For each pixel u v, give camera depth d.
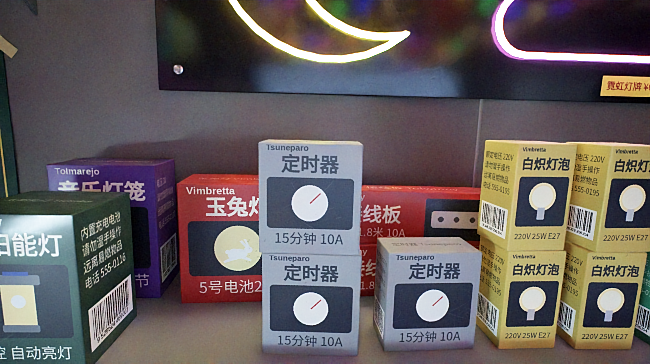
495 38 0.574
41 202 0.382
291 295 0.391
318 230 0.379
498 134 0.615
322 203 0.374
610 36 0.583
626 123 0.623
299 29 0.556
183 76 0.559
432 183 0.622
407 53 0.570
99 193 0.433
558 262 0.407
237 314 0.482
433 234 0.529
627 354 0.416
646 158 0.390
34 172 0.585
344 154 0.366
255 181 0.511
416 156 0.613
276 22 0.553
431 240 0.438
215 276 0.504
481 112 0.608
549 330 0.420
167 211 0.548
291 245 0.382
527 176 0.388
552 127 0.618
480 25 0.569
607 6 0.575
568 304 0.434
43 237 0.341
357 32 0.552
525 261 0.404
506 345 0.420
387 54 0.569
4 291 0.348
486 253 0.448
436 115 0.604
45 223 0.339
